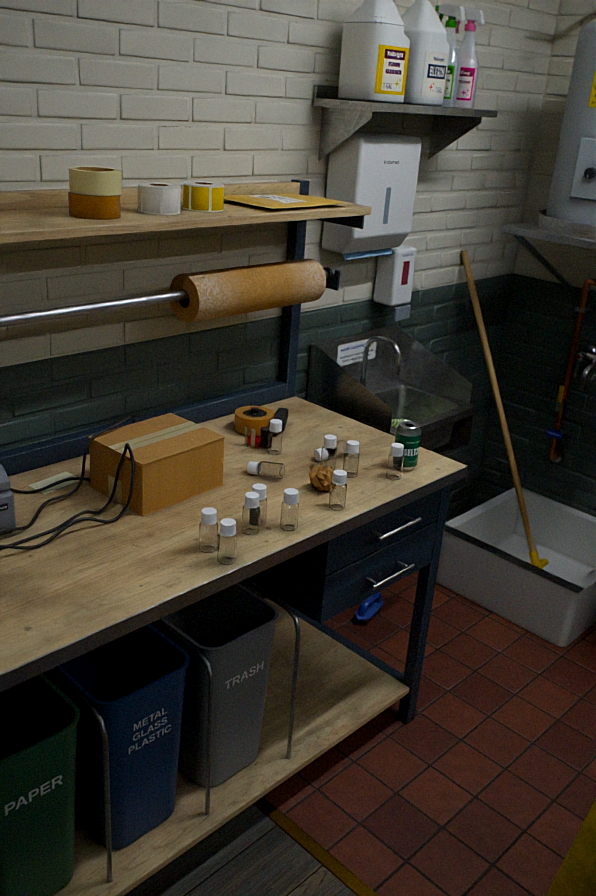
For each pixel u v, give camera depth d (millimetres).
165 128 2049
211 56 2076
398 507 2054
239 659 2001
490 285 3365
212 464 1979
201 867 2078
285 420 2346
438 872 2113
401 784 2374
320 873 2086
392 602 3222
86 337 2082
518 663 2927
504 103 3024
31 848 1716
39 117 1818
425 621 2457
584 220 2680
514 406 3612
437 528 2323
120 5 1861
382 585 2209
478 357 3491
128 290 2131
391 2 2235
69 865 1829
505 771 2448
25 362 1988
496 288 3406
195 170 2152
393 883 2074
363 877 2084
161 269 2177
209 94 2112
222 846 2140
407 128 2693
